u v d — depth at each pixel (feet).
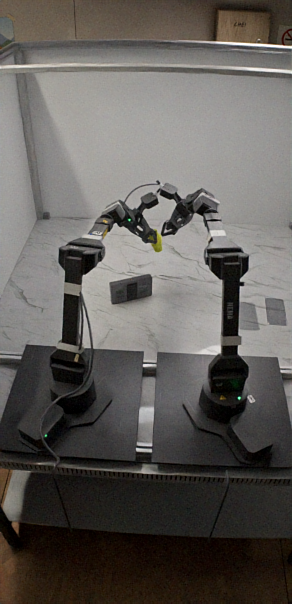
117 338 4.847
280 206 6.424
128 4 6.267
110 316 5.114
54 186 6.490
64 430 3.788
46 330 4.939
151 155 6.072
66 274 3.563
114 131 5.882
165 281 5.603
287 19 6.250
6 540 5.559
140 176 6.292
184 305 5.256
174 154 6.037
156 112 5.671
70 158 6.182
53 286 5.532
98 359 4.458
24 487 5.704
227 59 5.159
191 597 5.257
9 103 5.232
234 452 3.614
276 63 5.132
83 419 3.877
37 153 6.161
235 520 5.352
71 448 3.684
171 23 6.420
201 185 6.312
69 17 6.422
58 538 5.870
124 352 4.531
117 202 4.356
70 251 3.580
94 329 4.953
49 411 3.767
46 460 3.728
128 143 5.981
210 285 5.541
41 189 6.536
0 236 5.270
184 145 5.940
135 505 5.532
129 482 5.784
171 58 5.208
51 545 5.789
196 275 5.696
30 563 5.585
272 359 4.442
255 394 4.110
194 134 5.828
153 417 4.066
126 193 6.486
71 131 5.920
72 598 5.247
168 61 5.234
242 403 3.753
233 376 3.703
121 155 6.103
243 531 5.237
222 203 6.473
